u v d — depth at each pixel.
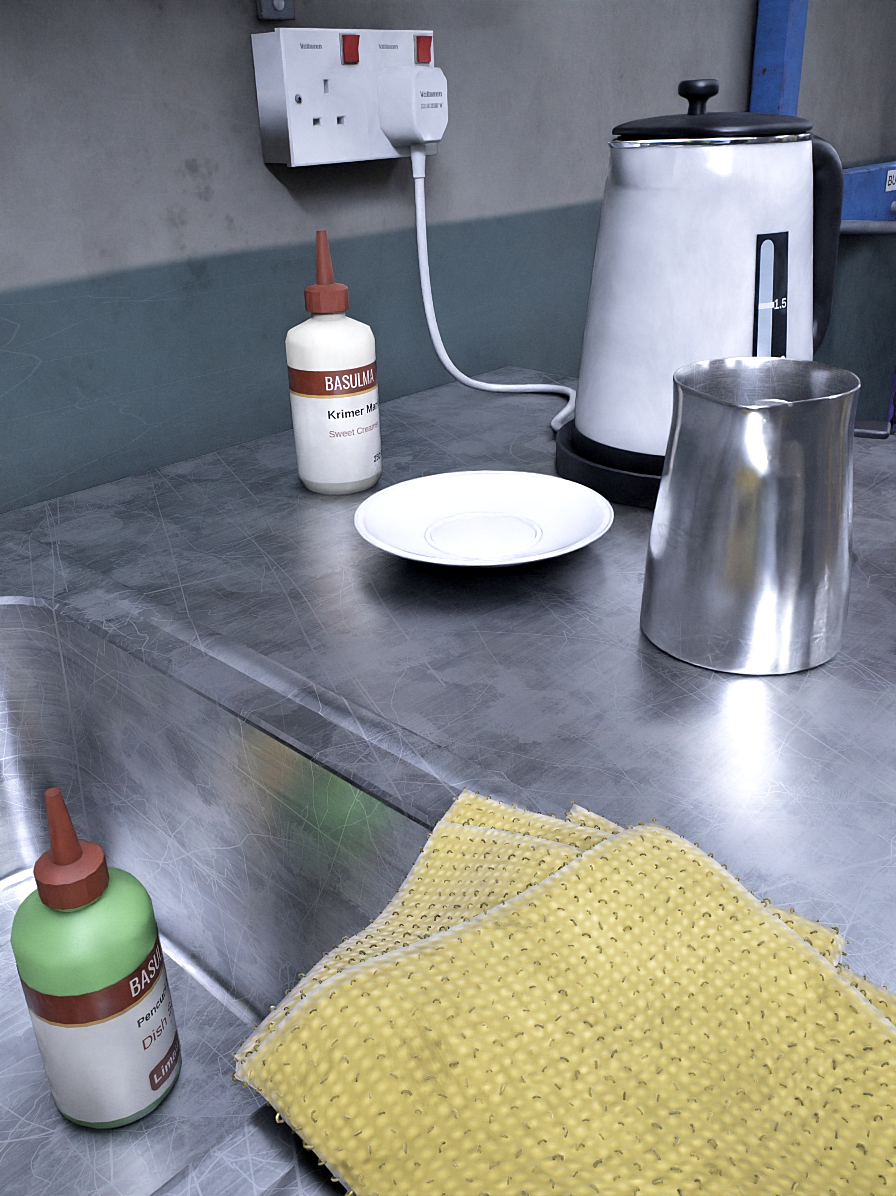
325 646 0.510
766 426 0.424
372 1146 0.247
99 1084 0.449
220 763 0.477
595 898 0.309
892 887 0.345
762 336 0.624
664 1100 0.250
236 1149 0.264
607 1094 0.251
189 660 0.496
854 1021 0.279
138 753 0.534
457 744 0.429
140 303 0.724
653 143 0.591
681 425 0.458
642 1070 0.257
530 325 1.029
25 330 0.672
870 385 1.671
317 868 0.443
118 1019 0.439
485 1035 0.265
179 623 0.528
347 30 0.739
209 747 0.480
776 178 0.598
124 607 0.551
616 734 0.432
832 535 0.453
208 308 0.764
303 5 0.751
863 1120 0.255
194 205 0.733
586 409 0.688
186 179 0.723
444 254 0.919
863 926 0.329
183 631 0.521
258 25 0.730
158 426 0.761
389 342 0.901
